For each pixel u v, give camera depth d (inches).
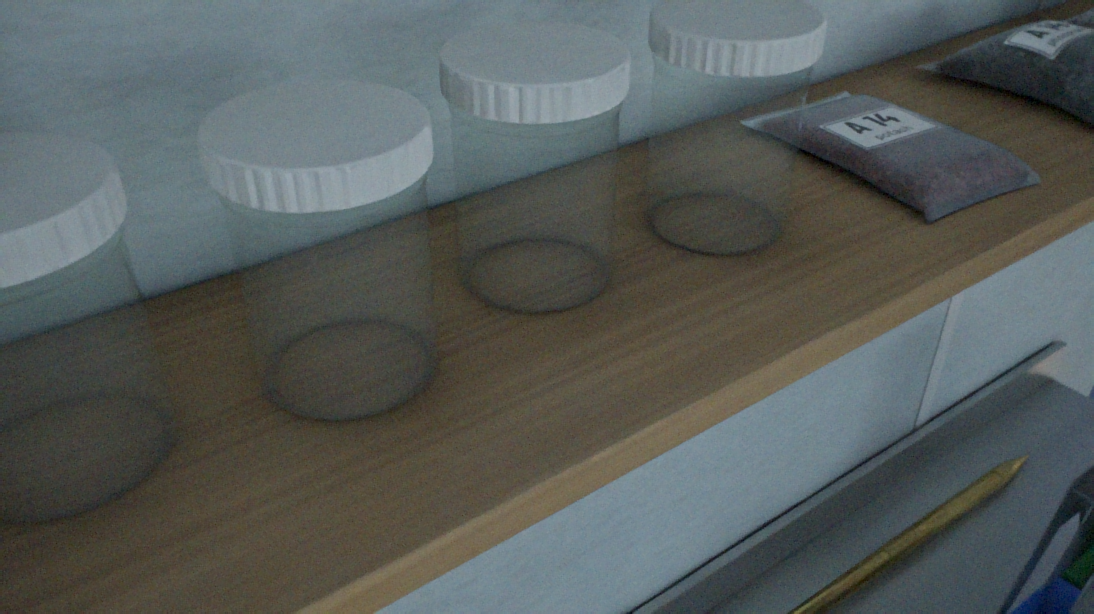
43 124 16.07
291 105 14.45
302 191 12.80
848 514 43.40
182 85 17.14
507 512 13.96
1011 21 32.65
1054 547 42.13
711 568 37.94
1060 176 22.83
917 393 43.44
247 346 17.05
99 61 16.14
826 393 38.01
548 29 17.53
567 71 15.73
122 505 13.84
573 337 17.32
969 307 42.52
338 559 13.00
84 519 13.62
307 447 14.86
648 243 20.16
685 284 18.83
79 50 15.88
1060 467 46.30
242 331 17.44
